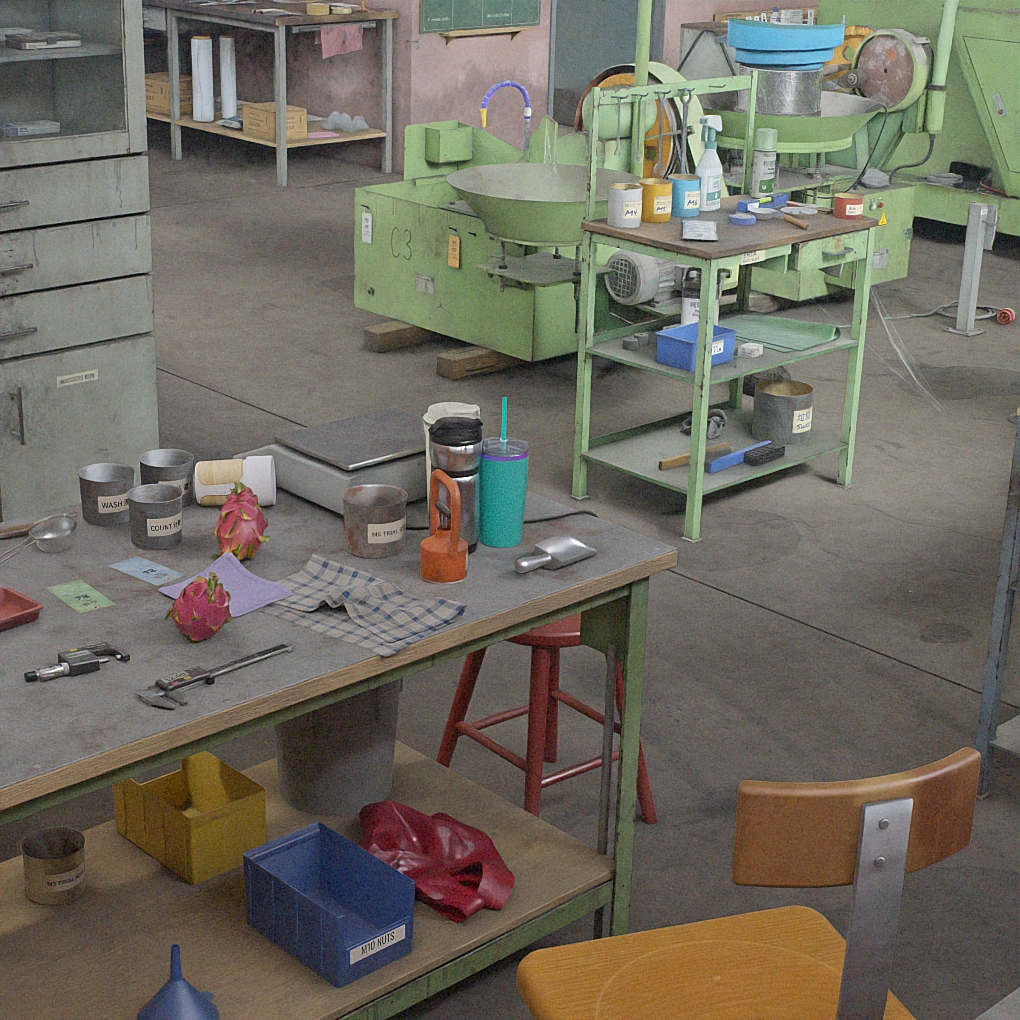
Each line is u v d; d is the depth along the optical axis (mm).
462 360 6405
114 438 4542
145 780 3728
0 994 2688
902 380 6578
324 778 3161
